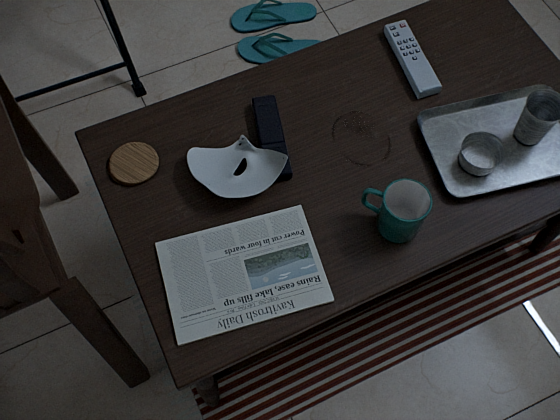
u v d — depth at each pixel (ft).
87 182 5.425
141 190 3.833
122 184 3.838
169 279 3.554
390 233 3.605
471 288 5.025
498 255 5.155
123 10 6.302
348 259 3.646
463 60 4.311
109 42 6.120
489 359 4.793
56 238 5.193
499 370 4.758
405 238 3.625
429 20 4.467
